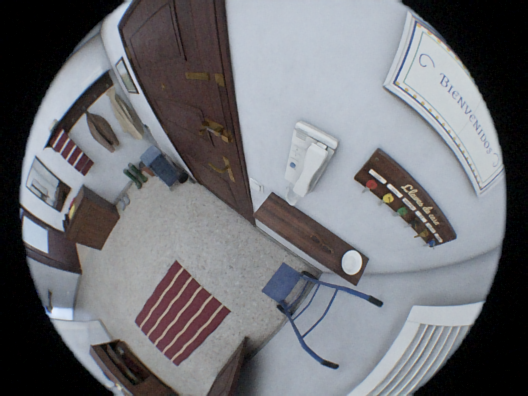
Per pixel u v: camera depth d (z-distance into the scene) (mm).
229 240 1664
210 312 1306
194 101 475
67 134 452
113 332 865
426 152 142
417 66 54
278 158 473
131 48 264
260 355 956
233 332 1220
